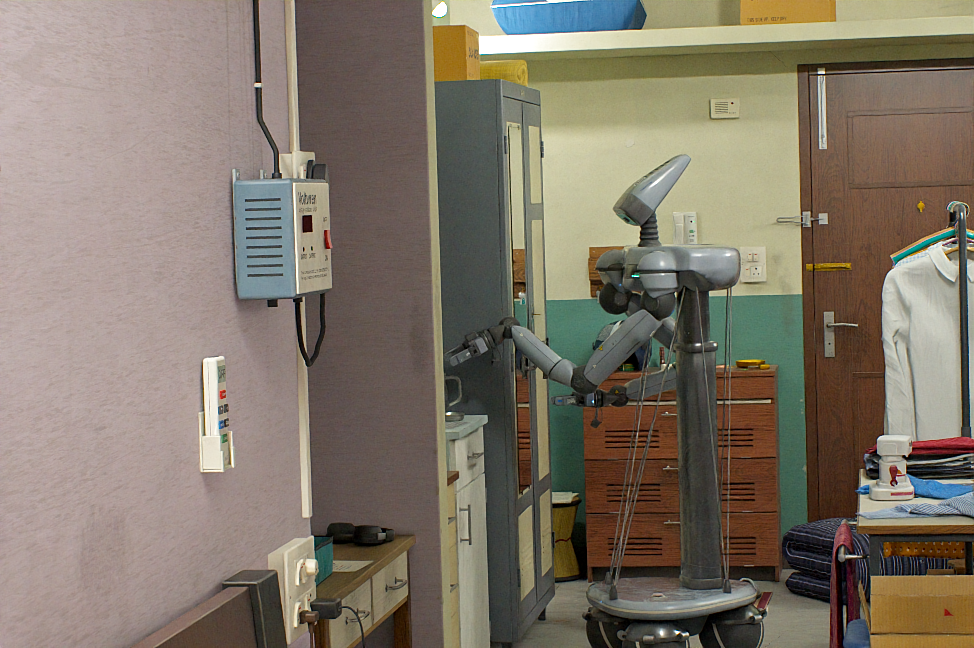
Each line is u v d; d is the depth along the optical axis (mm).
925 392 7075
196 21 3308
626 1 9166
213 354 3357
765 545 9341
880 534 5768
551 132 9738
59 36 2747
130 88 3007
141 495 3016
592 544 9458
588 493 9448
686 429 7614
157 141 3115
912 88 9479
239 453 3482
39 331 2661
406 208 5936
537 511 8309
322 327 3788
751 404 9319
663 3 9629
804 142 9565
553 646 8156
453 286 7772
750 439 9399
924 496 6237
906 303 7072
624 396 7790
